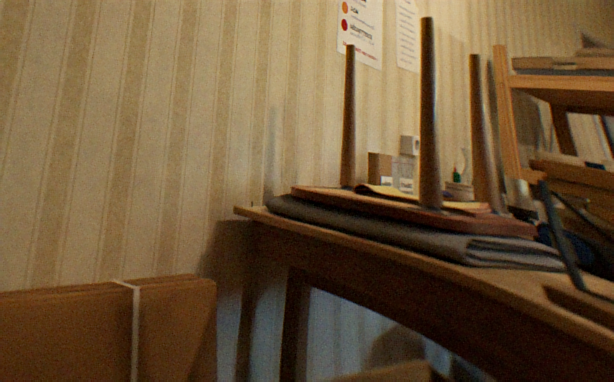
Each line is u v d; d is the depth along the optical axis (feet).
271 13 3.672
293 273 3.023
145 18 2.853
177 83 2.962
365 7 4.664
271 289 3.316
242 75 3.371
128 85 2.714
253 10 3.534
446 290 2.086
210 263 2.970
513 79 6.597
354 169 3.259
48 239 2.303
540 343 1.906
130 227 2.616
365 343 4.007
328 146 3.974
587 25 10.776
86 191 2.465
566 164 3.525
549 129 8.334
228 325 3.012
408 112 5.061
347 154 3.287
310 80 3.910
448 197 4.582
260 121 3.440
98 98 2.574
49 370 1.955
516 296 1.873
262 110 3.469
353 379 1.336
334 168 3.998
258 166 3.368
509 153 6.445
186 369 2.390
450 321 2.065
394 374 1.453
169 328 2.391
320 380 3.553
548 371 1.898
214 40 3.226
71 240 2.381
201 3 3.184
